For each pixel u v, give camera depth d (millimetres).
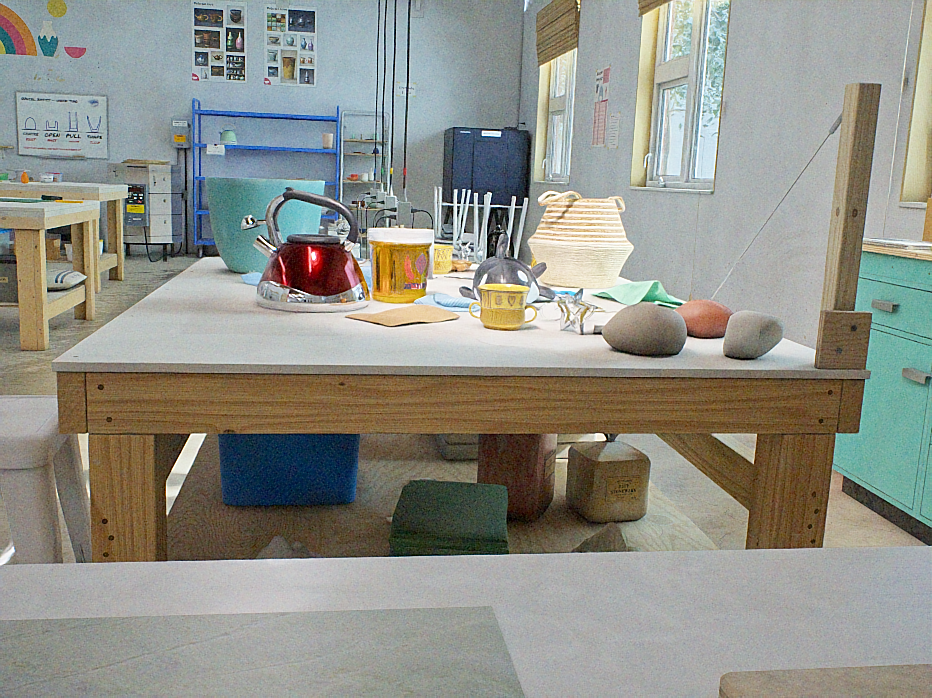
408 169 11221
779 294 4691
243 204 2224
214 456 2292
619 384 1363
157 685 354
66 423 1256
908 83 3665
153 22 10498
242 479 1949
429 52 11002
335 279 1758
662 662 389
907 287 2850
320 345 1427
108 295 7365
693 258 5808
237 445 1930
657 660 391
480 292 1644
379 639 396
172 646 383
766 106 4861
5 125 10472
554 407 1355
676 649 401
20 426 1600
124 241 9894
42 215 4982
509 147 10468
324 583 450
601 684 370
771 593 460
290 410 1298
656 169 6957
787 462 1427
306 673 367
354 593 441
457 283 2320
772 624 427
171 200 10007
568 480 2029
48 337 5218
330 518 1917
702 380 1381
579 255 2283
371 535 1837
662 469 3488
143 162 9844
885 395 2952
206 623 404
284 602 429
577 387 1354
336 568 468
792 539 1454
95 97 10541
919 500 2775
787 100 4638
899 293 2888
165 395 1269
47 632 390
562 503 2064
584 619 424
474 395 1334
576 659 389
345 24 10804
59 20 10352
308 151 10496
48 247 7463
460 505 1613
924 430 2757
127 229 9852
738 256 5168
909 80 3659
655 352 1452
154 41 10537
